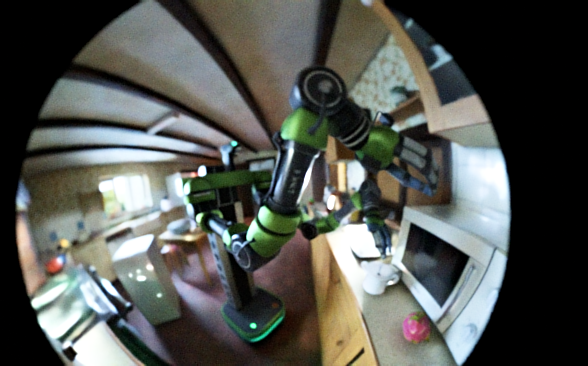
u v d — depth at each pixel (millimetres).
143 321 947
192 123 1575
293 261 2085
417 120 353
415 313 141
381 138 127
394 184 806
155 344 729
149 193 2869
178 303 1280
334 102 121
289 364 670
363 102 826
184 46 358
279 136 174
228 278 921
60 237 667
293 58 619
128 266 786
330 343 525
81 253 889
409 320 142
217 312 1242
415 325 122
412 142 105
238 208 930
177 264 1719
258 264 297
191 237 1437
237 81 831
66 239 787
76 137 475
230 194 872
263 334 823
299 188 207
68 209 856
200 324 1071
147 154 2183
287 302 1327
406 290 276
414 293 234
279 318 958
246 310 1013
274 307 1022
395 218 646
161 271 1154
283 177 203
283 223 226
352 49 397
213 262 2263
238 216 937
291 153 181
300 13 203
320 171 2790
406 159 115
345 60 535
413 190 609
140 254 856
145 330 844
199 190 542
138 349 295
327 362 475
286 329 1002
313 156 182
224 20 242
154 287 930
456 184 214
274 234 247
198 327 1032
